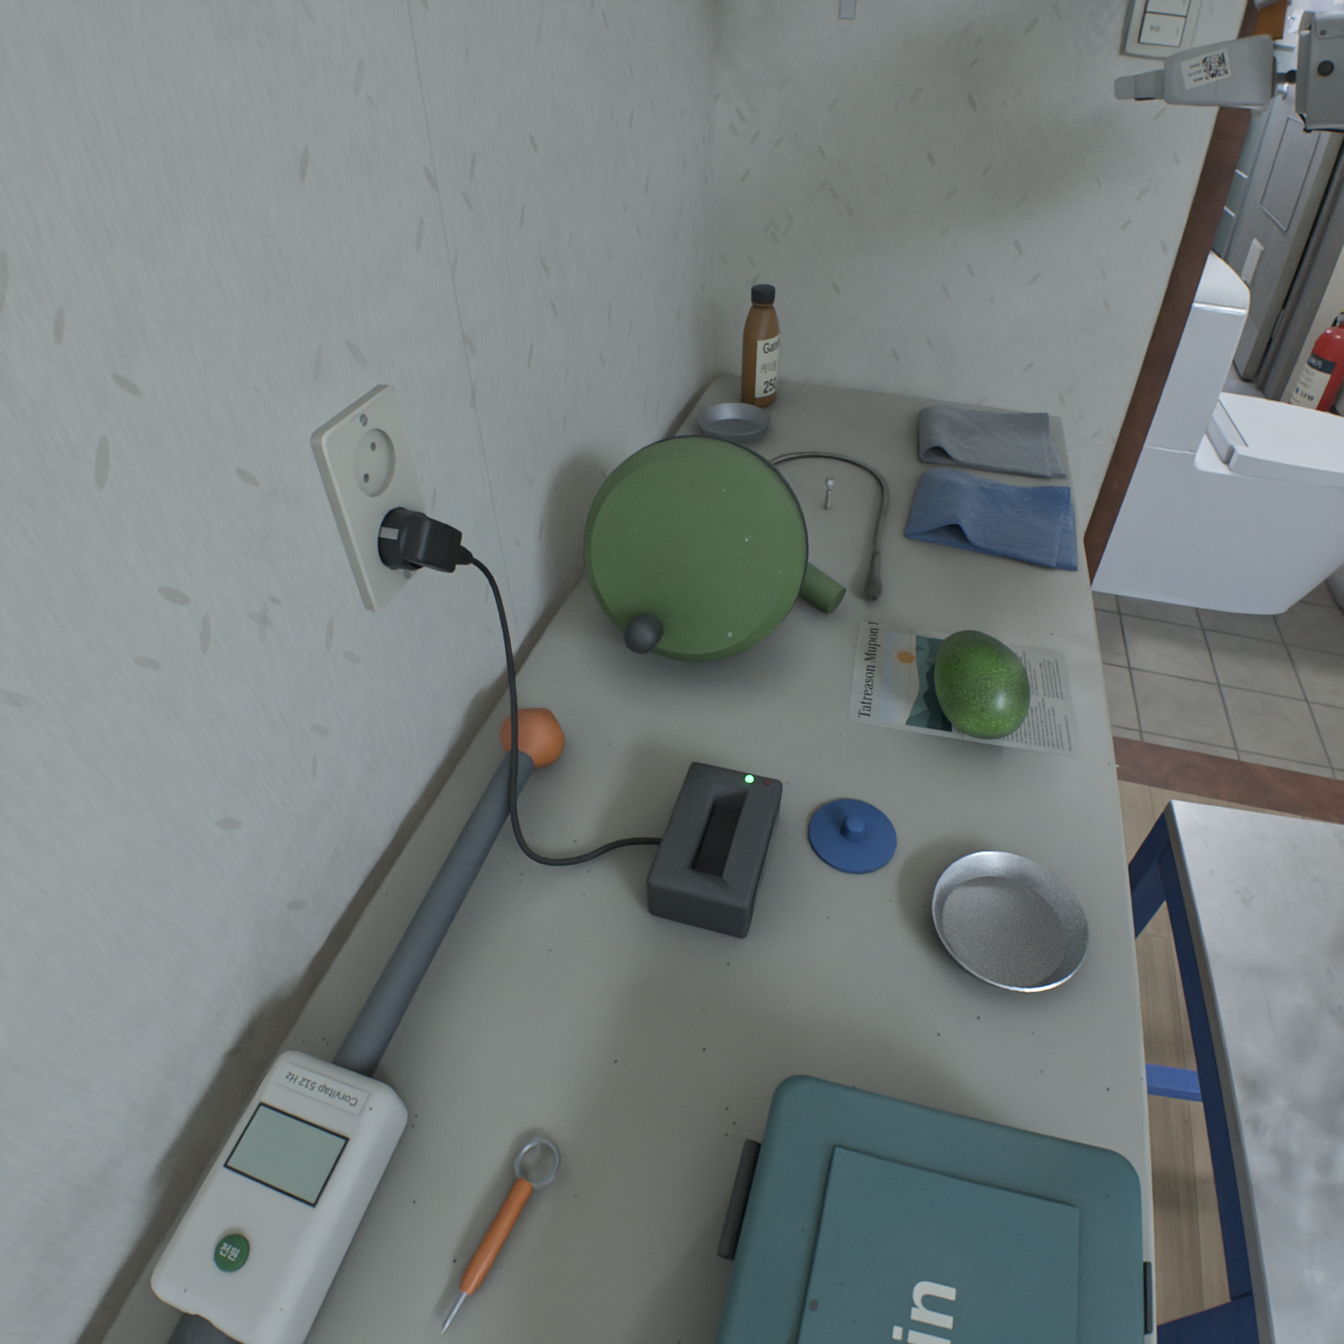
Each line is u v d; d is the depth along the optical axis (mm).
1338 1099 457
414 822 585
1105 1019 433
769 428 988
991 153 892
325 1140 355
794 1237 299
